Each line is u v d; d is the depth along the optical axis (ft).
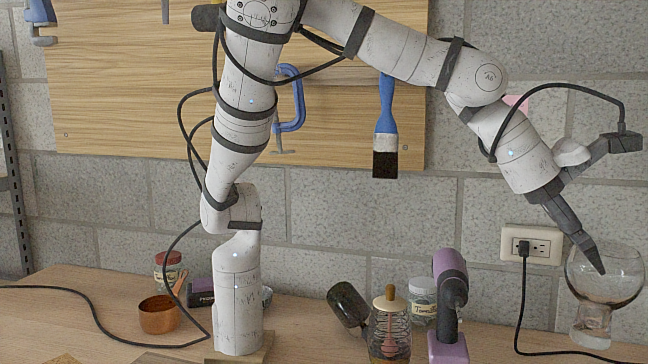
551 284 3.485
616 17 3.036
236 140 2.574
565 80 3.200
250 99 2.410
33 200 4.908
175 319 3.619
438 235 3.673
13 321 3.801
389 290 2.964
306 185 3.930
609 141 2.291
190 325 3.701
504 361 3.193
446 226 3.639
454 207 3.591
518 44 3.239
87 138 4.407
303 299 4.084
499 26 3.254
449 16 3.339
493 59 2.233
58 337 3.564
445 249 3.002
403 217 3.729
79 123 4.402
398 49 2.220
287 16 2.126
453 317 2.942
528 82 3.268
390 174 3.370
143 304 3.723
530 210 3.427
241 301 3.133
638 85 3.072
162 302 3.821
